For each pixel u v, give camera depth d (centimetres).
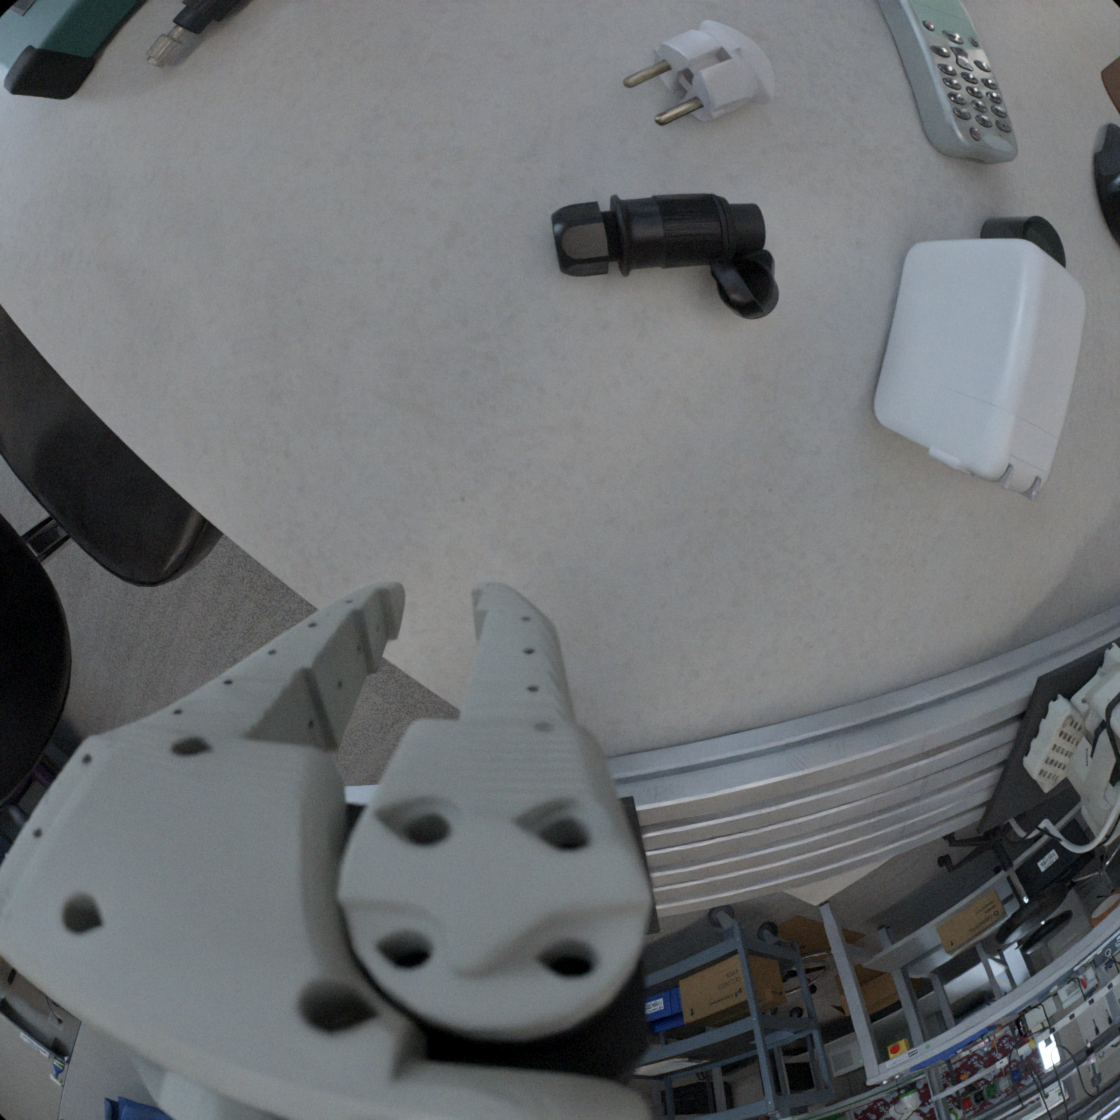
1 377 36.8
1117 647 21.3
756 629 25.9
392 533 23.6
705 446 22.0
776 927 182.3
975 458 14.1
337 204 17.4
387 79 14.9
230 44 12.7
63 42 6.7
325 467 22.2
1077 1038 147.3
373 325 19.7
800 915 188.5
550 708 6.8
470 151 16.7
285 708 6.9
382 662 126.7
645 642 26.1
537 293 19.3
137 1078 66.3
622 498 23.0
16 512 106.6
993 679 26.0
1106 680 19.5
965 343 14.4
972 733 25.5
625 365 20.6
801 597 25.1
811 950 207.5
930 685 27.2
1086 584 25.2
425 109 15.7
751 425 21.6
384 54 14.3
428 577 24.5
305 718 7.5
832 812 26.6
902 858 174.9
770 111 15.6
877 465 22.2
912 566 24.5
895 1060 105.4
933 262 15.7
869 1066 110.7
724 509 23.2
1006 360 12.4
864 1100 203.9
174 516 44.9
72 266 16.7
